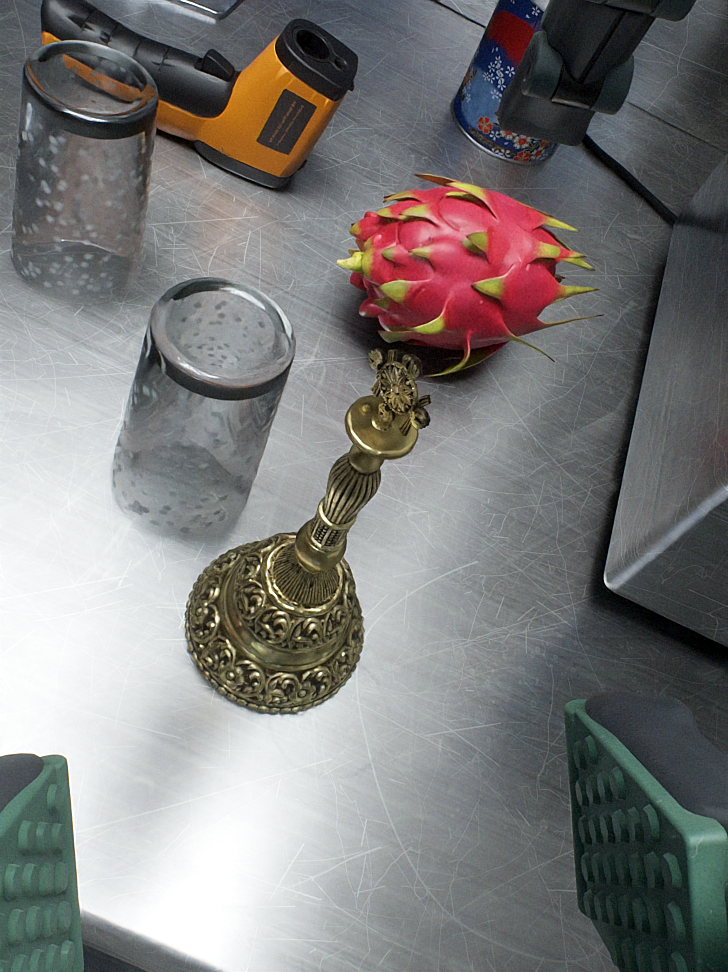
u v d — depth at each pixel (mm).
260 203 535
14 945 87
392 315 471
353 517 318
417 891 354
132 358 446
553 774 399
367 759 376
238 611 358
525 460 493
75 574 379
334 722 380
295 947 330
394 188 583
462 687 407
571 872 378
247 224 522
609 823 95
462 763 388
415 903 352
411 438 281
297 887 341
